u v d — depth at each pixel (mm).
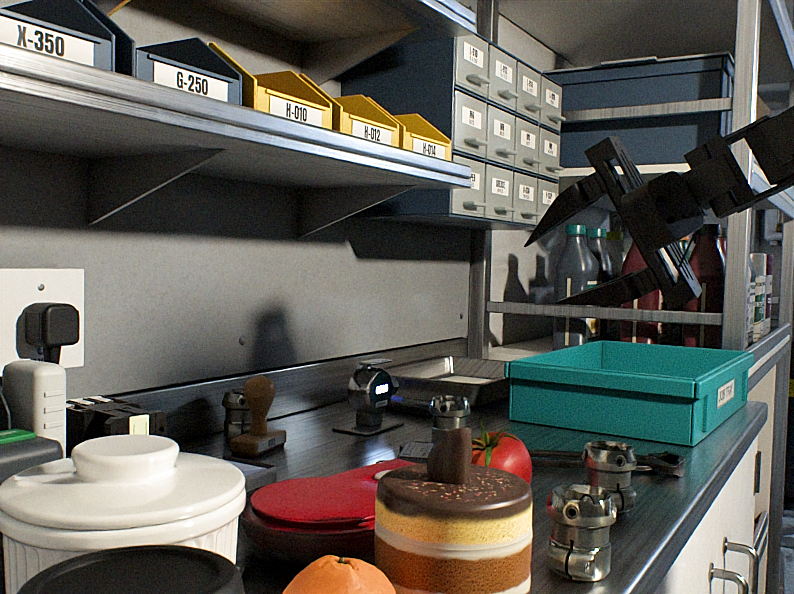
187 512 324
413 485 420
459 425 816
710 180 602
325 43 941
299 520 487
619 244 1635
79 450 350
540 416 947
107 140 587
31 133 561
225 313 866
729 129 1331
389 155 747
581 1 1405
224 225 858
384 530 412
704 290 1253
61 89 442
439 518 389
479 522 389
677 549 596
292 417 959
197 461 389
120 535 311
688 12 1452
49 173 672
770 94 3852
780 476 2004
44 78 434
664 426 866
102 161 694
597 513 478
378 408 897
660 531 579
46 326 606
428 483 424
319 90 715
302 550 482
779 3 1424
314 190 955
